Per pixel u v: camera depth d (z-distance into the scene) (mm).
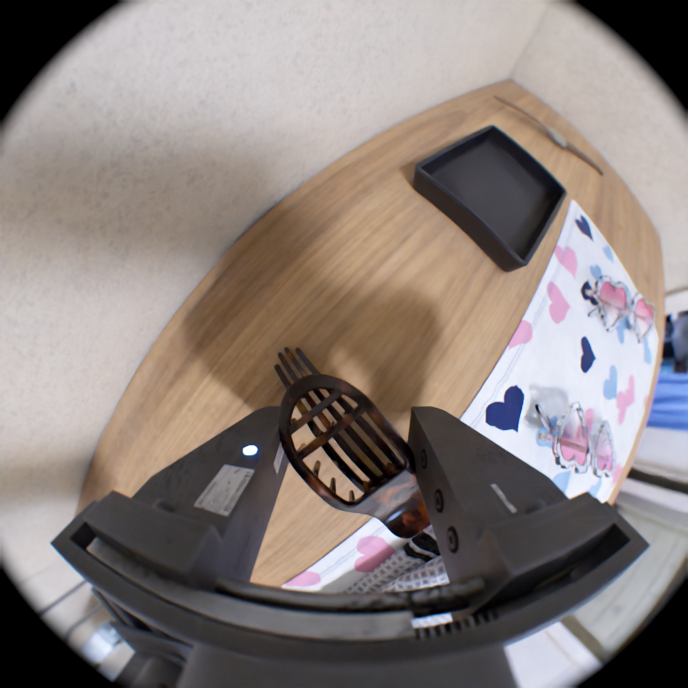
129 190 58
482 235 130
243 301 133
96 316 79
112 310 87
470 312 137
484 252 143
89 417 101
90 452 113
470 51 107
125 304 93
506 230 142
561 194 137
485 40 94
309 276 136
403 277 138
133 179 56
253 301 134
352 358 131
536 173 146
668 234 160
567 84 137
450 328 135
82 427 97
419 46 84
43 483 64
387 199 145
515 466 58
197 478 55
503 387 131
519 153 143
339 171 147
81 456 103
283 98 78
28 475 50
